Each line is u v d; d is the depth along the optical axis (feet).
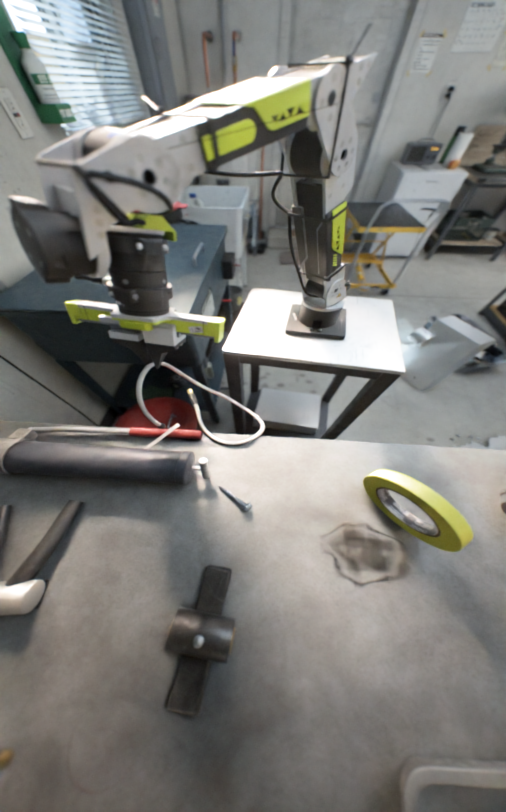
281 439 1.488
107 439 1.489
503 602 1.018
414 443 4.473
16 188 2.649
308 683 0.881
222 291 3.973
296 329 2.060
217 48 6.315
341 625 0.975
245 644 0.942
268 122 0.730
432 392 5.215
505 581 1.061
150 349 1.093
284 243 9.576
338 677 0.889
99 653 0.928
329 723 0.825
